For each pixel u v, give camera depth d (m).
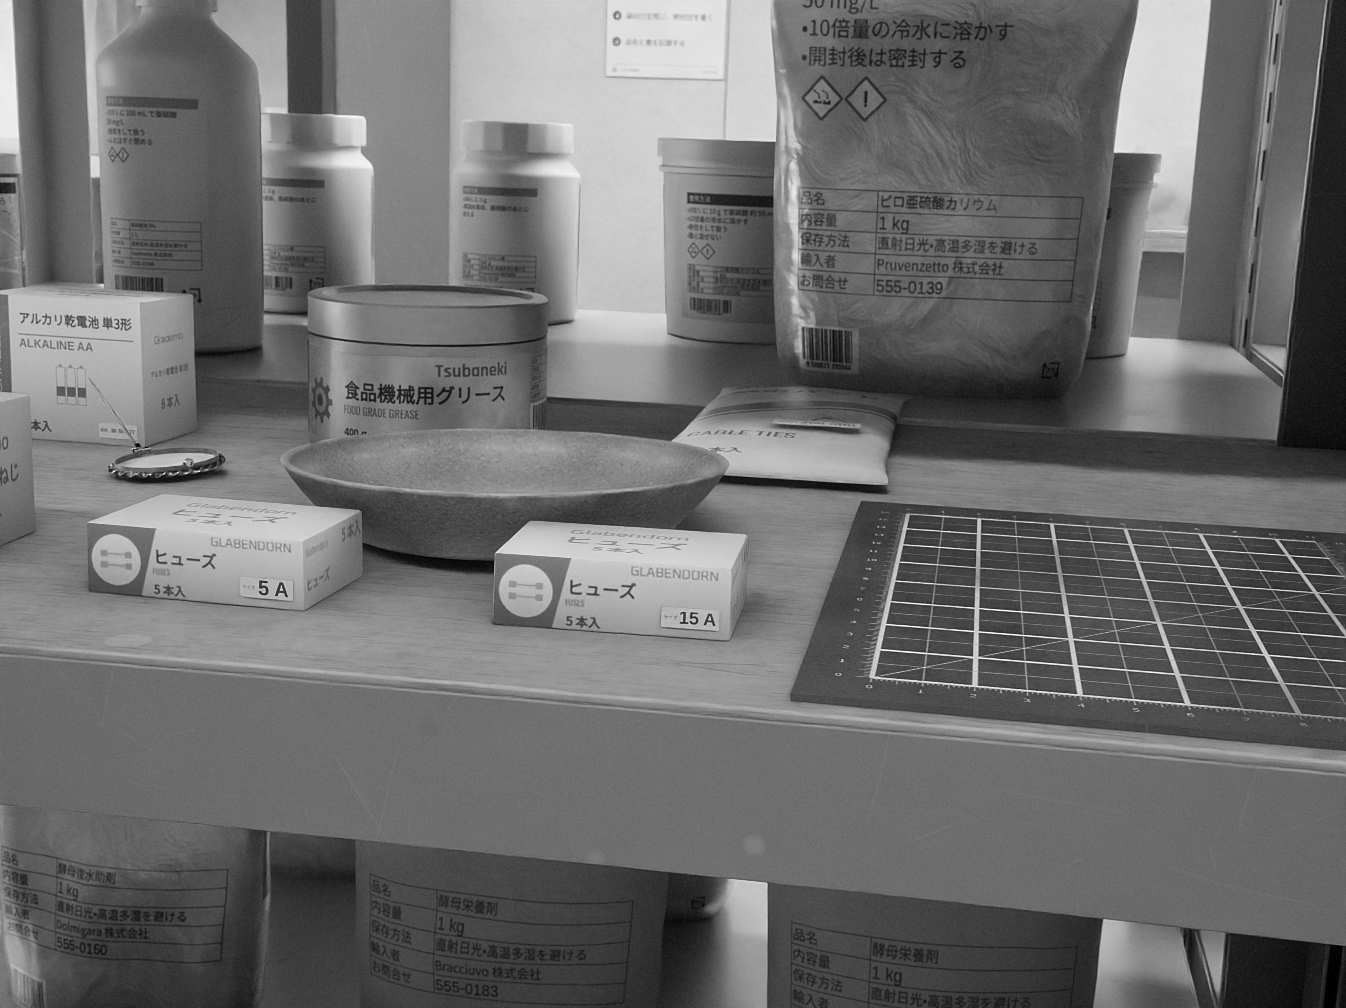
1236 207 1.259
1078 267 0.941
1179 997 1.216
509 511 0.516
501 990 1.049
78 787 0.453
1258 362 1.206
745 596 0.511
